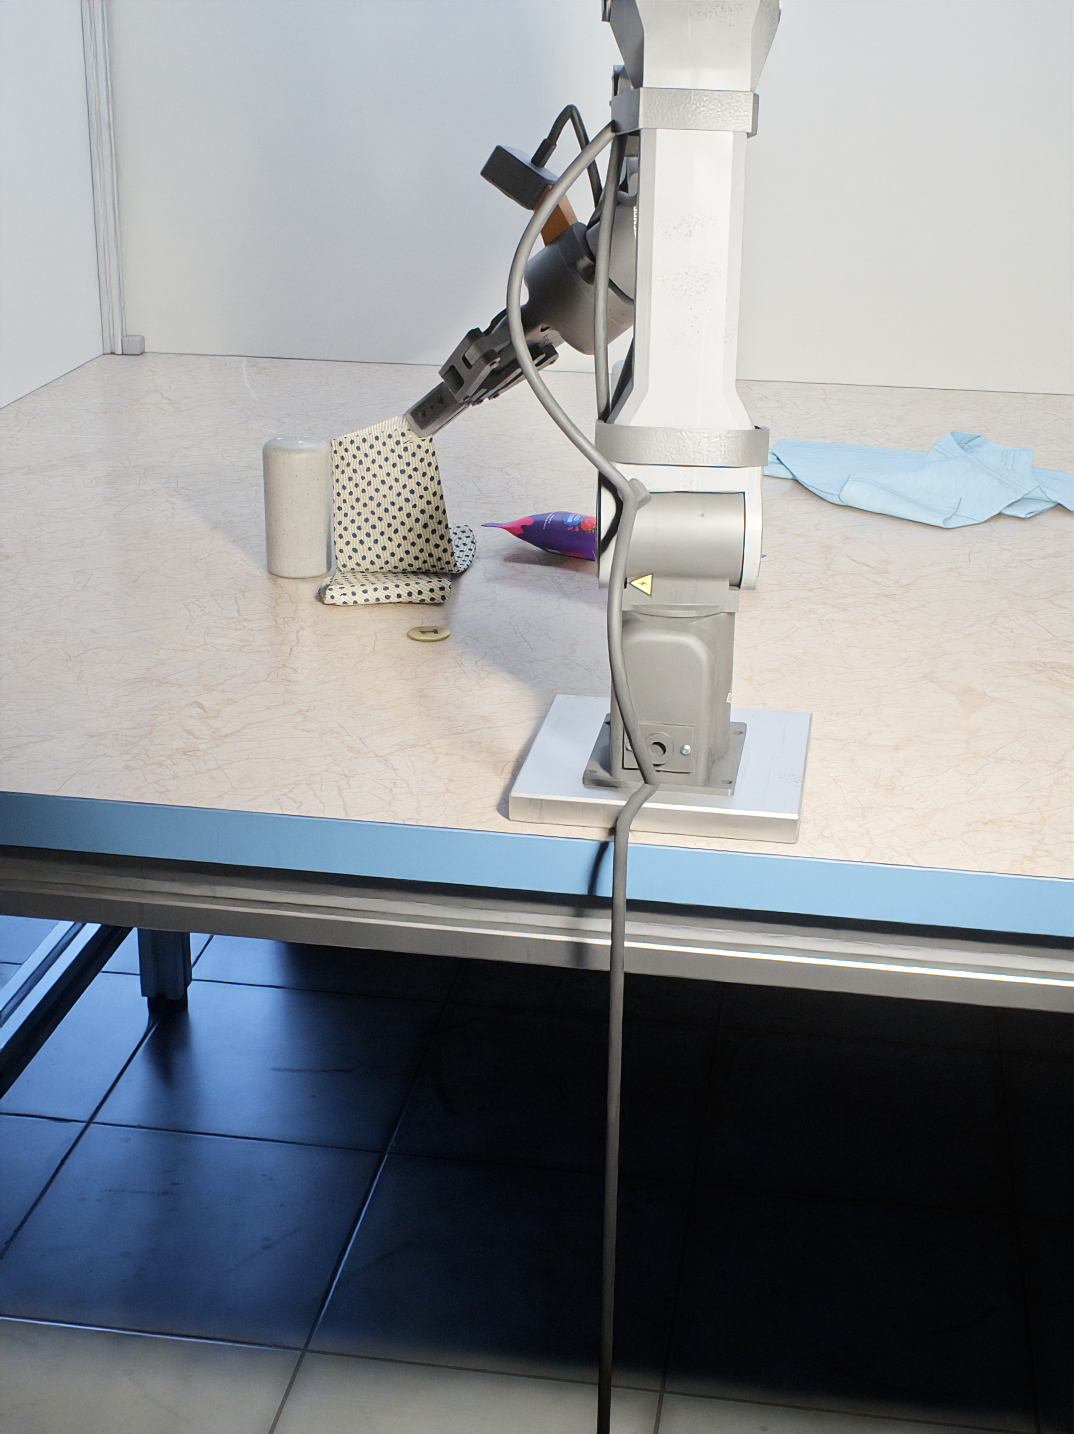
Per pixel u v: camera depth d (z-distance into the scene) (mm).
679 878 1036
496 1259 1962
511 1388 1791
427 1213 2031
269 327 2137
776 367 2062
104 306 2138
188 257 2125
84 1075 2264
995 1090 2256
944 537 1551
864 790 1098
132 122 2085
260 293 2125
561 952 1074
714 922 1052
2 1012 1949
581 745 1110
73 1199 2046
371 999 2430
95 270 2120
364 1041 2339
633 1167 2109
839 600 1404
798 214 2005
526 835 1043
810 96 1965
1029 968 1043
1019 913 1011
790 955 1055
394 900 1080
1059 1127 2188
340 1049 2322
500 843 1046
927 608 1390
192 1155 2121
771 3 974
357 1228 2006
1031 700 1228
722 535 1032
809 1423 1753
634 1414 1761
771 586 1432
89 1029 2357
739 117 963
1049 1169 2114
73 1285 1918
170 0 2035
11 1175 2084
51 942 2077
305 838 1064
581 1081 2264
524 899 1066
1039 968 1042
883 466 1678
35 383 1990
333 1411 1761
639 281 1000
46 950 2061
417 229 2074
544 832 1043
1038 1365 1827
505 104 2016
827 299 2029
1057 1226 2022
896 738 1169
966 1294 1920
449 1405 1769
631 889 1043
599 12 1970
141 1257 1959
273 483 1414
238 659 1280
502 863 1050
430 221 2069
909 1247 1987
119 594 1399
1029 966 1043
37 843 1093
